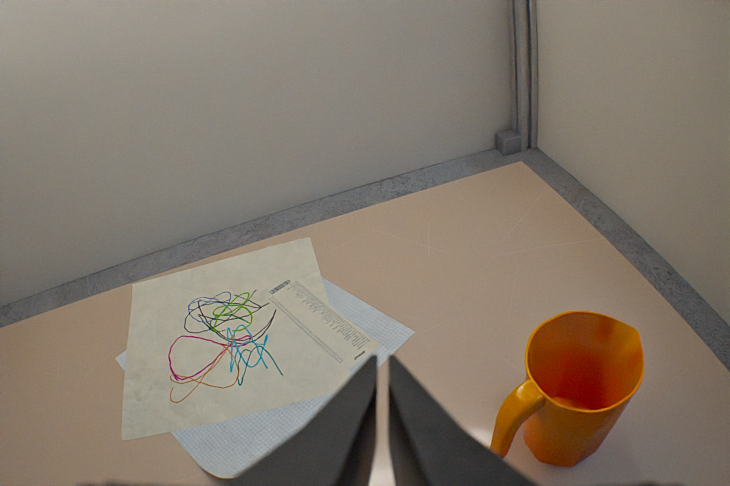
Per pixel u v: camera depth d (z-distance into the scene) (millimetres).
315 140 899
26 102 674
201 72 761
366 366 115
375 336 690
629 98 679
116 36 676
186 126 806
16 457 572
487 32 870
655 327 615
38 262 842
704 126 543
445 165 1001
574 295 688
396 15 805
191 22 708
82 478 548
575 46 762
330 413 92
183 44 724
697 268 635
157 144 805
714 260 593
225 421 610
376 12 792
